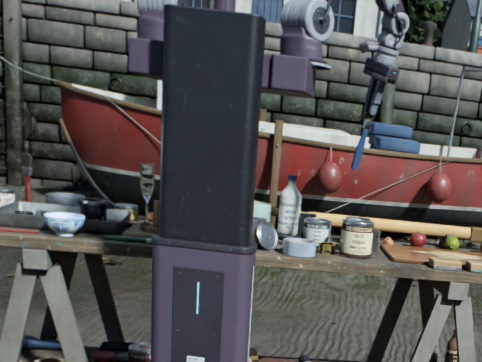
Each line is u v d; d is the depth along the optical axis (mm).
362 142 2071
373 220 2627
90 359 2493
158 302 1648
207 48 1472
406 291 2809
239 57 1477
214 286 1630
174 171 1559
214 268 1618
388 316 2832
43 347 2515
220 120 1521
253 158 1565
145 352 2295
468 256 2475
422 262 2278
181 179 1564
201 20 1453
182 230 1603
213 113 1516
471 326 2327
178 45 1470
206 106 1511
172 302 1646
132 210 2437
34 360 2416
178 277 1624
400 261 2261
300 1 1632
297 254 2133
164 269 1620
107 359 2259
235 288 1633
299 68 1557
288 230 2441
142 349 2314
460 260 2369
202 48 1472
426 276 2209
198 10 1447
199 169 1557
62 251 2147
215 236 1607
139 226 2242
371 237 2241
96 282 2573
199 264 1615
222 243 1612
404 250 2437
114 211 2379
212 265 1615
